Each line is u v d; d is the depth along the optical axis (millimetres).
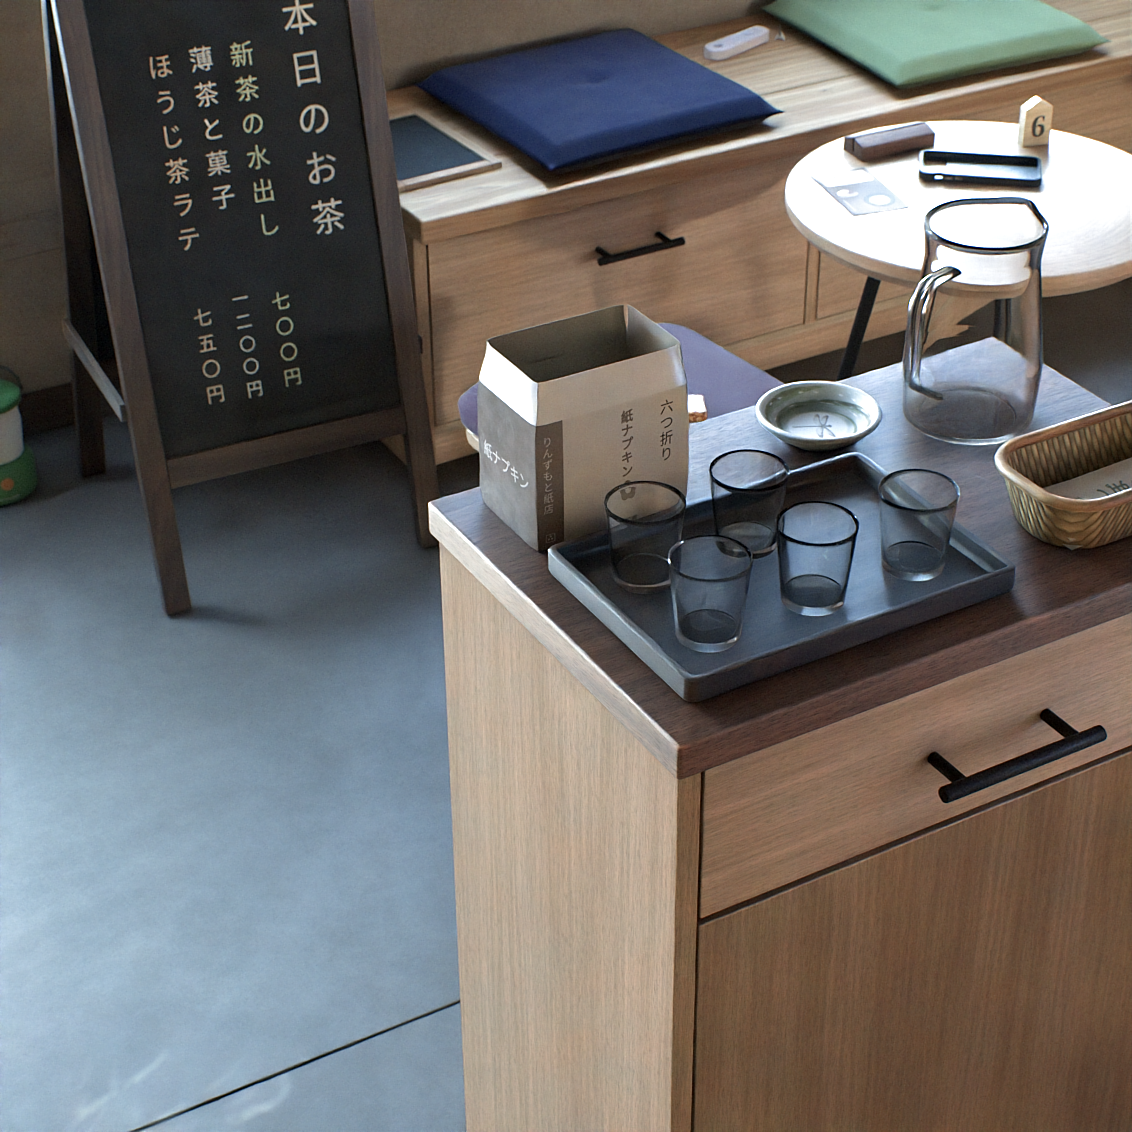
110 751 2749
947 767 1565
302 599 3027
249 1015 2365
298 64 2863
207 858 2579
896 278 2615
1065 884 1739
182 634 2959
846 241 2661
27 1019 2363
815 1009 1652
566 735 1599
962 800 1623
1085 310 3736
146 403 2896
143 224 2836
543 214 3127
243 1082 2285
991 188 2788
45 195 3241
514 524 1641
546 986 1769
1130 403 1695
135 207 2826
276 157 2885
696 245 3327
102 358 3174
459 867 1867
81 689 2858
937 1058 1762
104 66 2761
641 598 1560
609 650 1520
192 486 3278
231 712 2814
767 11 3667
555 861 1681
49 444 3385
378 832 2615
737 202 3328
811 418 1768
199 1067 2303
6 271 3266
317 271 2951
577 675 1534
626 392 1595
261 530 3175
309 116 2888
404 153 3215
